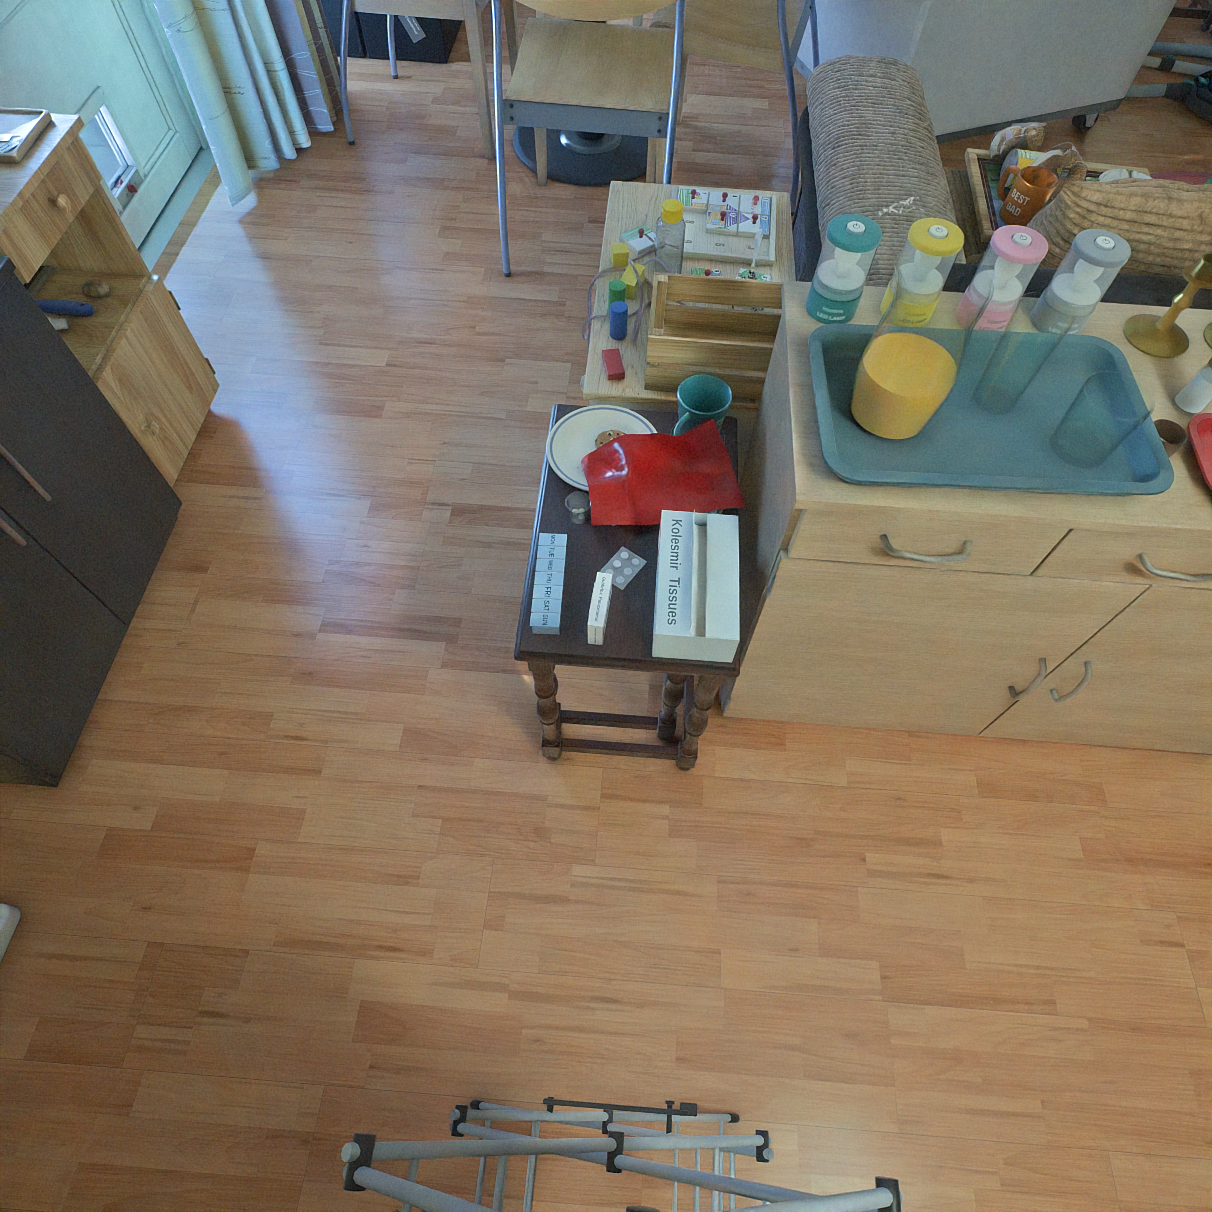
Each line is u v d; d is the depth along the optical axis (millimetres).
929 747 1613
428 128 2747
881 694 1421
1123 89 2689
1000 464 977
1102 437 1005
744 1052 1323
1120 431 1005
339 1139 1246
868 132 1591
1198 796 1575
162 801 1514
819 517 990
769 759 1591
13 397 1297
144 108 2354
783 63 2208
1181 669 1261
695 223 1674
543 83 2058
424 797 1532
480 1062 1306
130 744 1571
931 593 1122
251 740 1582
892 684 1383
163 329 1750
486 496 1917
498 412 2062
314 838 1486
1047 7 2327
